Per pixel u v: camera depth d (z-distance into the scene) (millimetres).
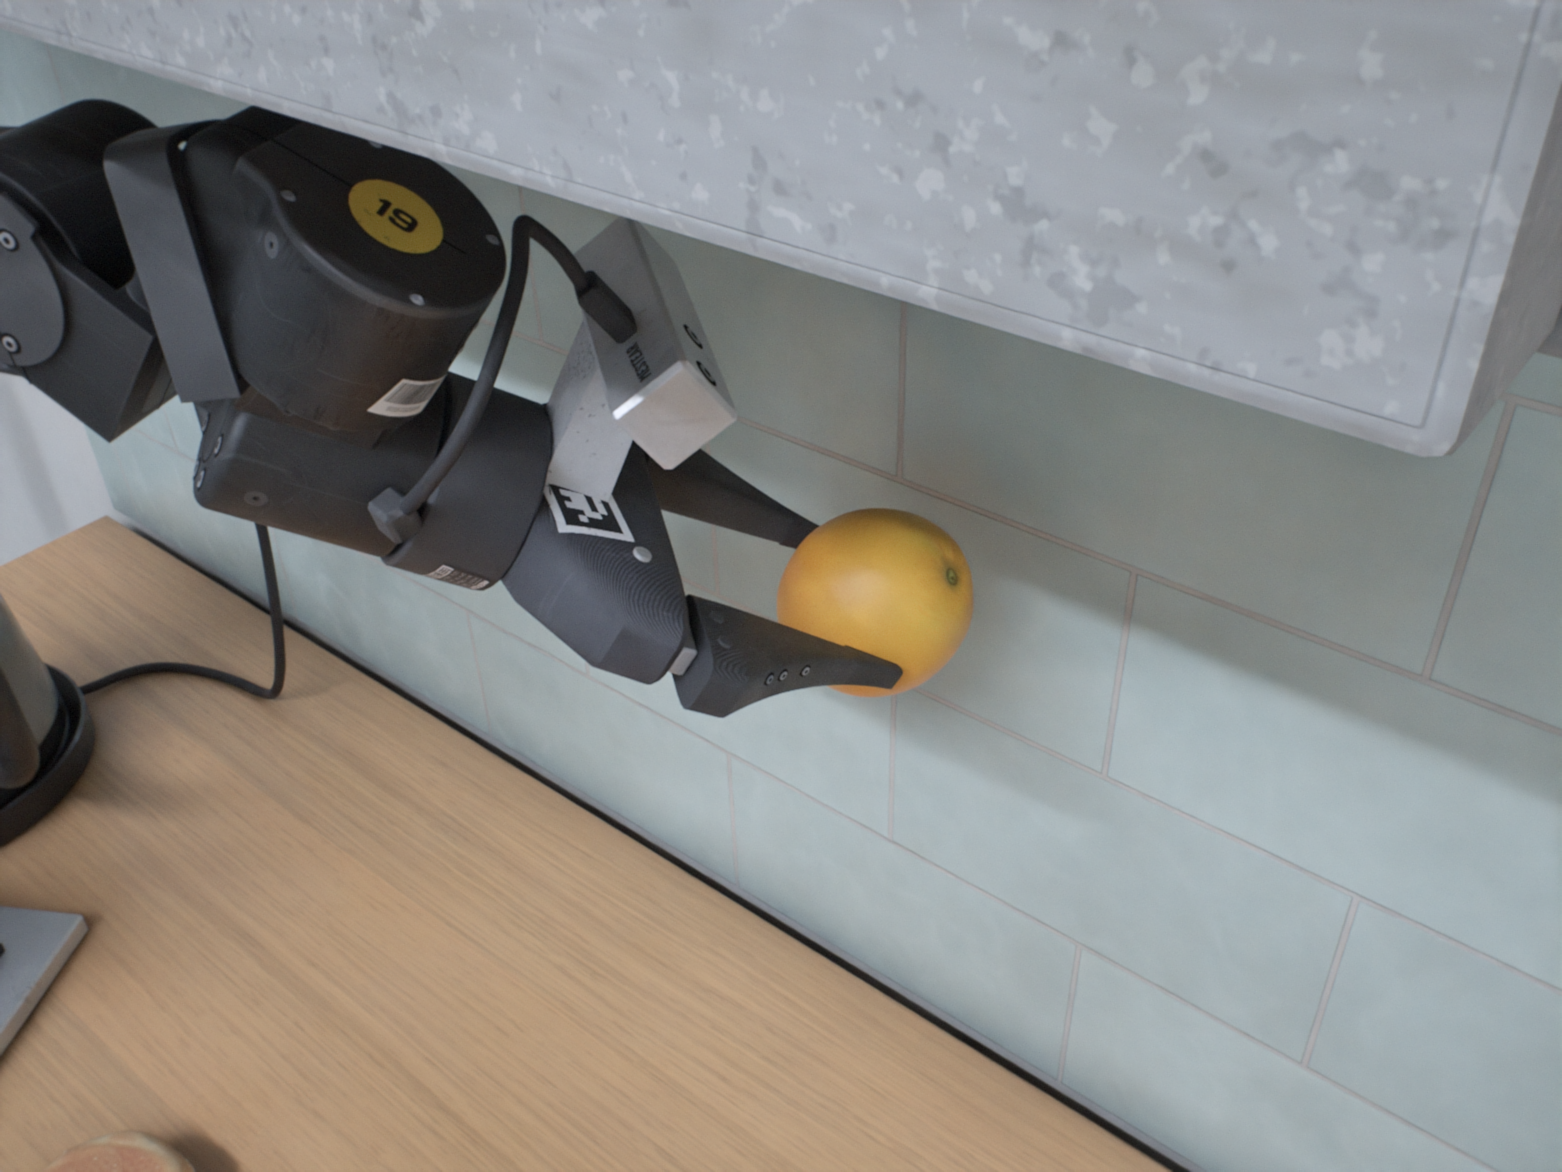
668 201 102
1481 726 438
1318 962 528
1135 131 76
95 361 365
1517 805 443
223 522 983
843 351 533
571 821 820
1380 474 419
